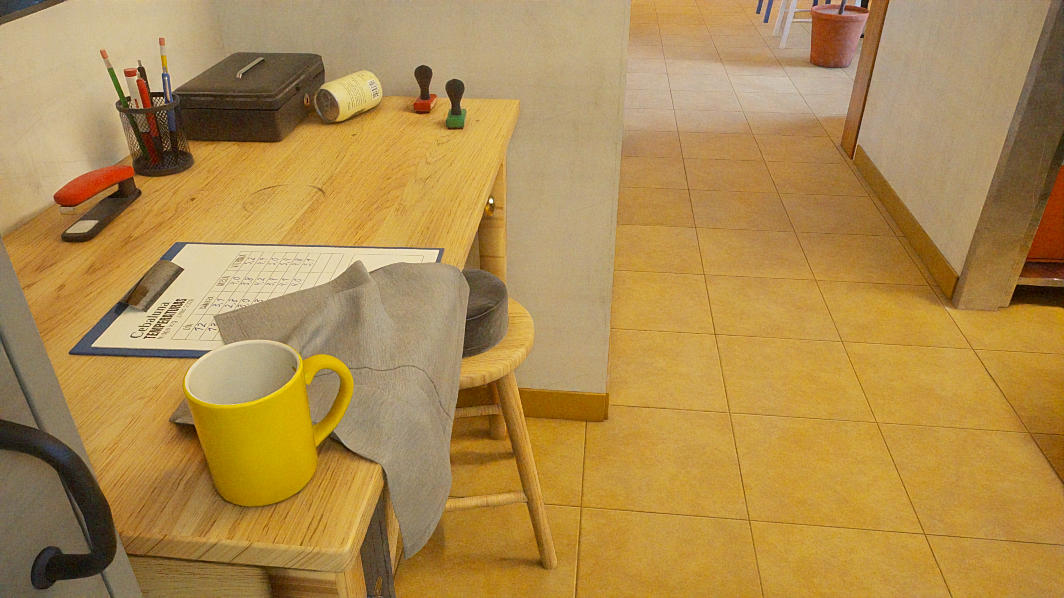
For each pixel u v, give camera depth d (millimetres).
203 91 1178
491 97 1439
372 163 1135
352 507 556
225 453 526
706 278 2375
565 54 1384
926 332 2115
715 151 3317
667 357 2019
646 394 1887
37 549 382
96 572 378
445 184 1066
